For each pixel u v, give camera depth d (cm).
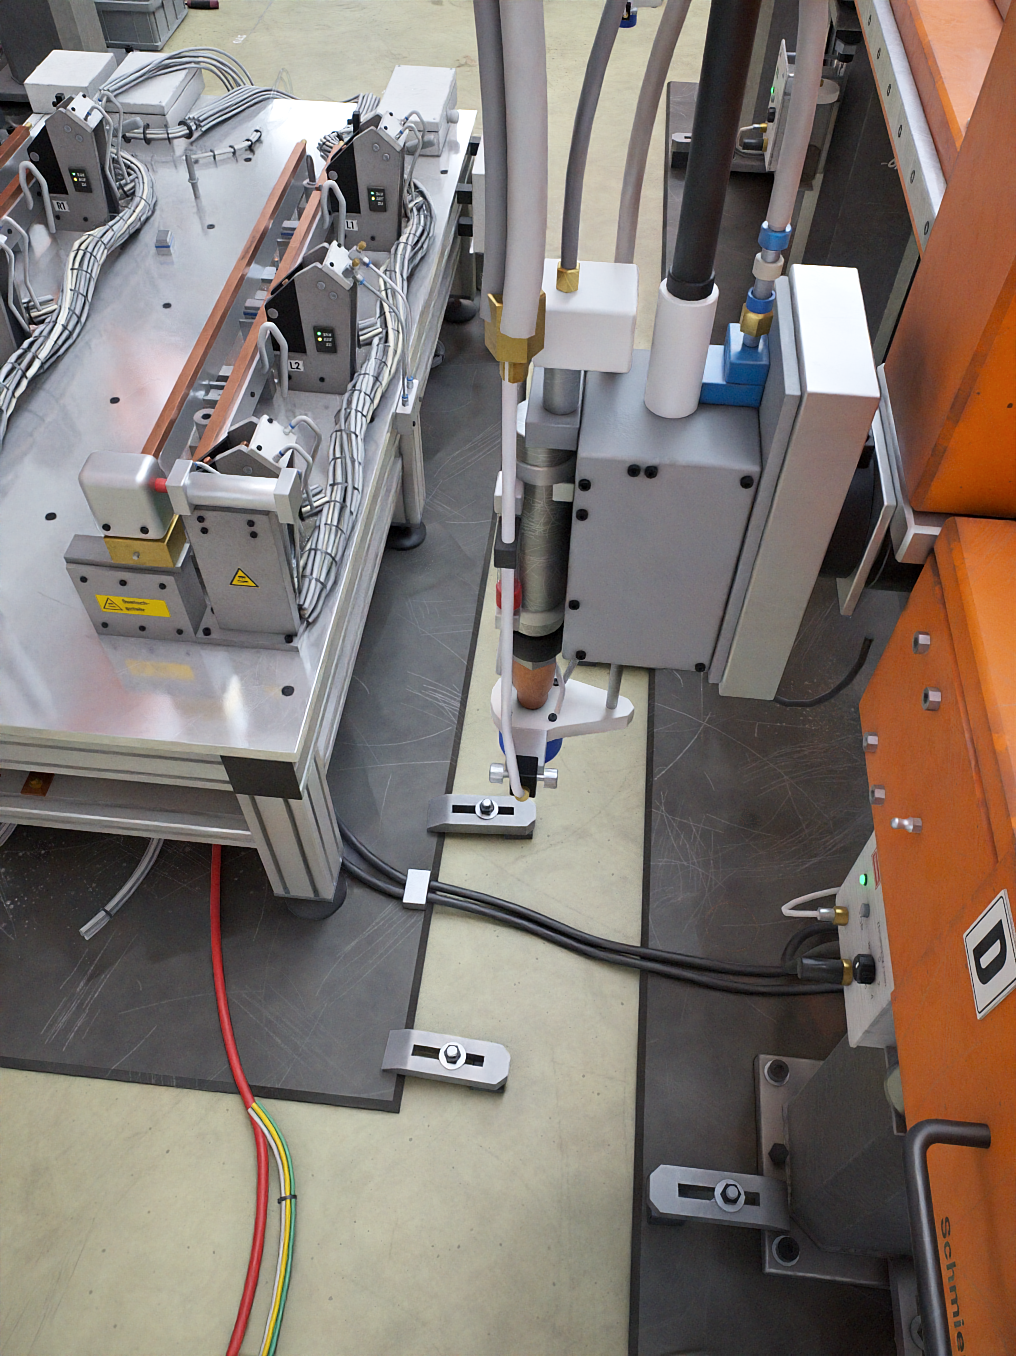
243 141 239.7
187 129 238.3
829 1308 143.7
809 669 213.9
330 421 179.0
